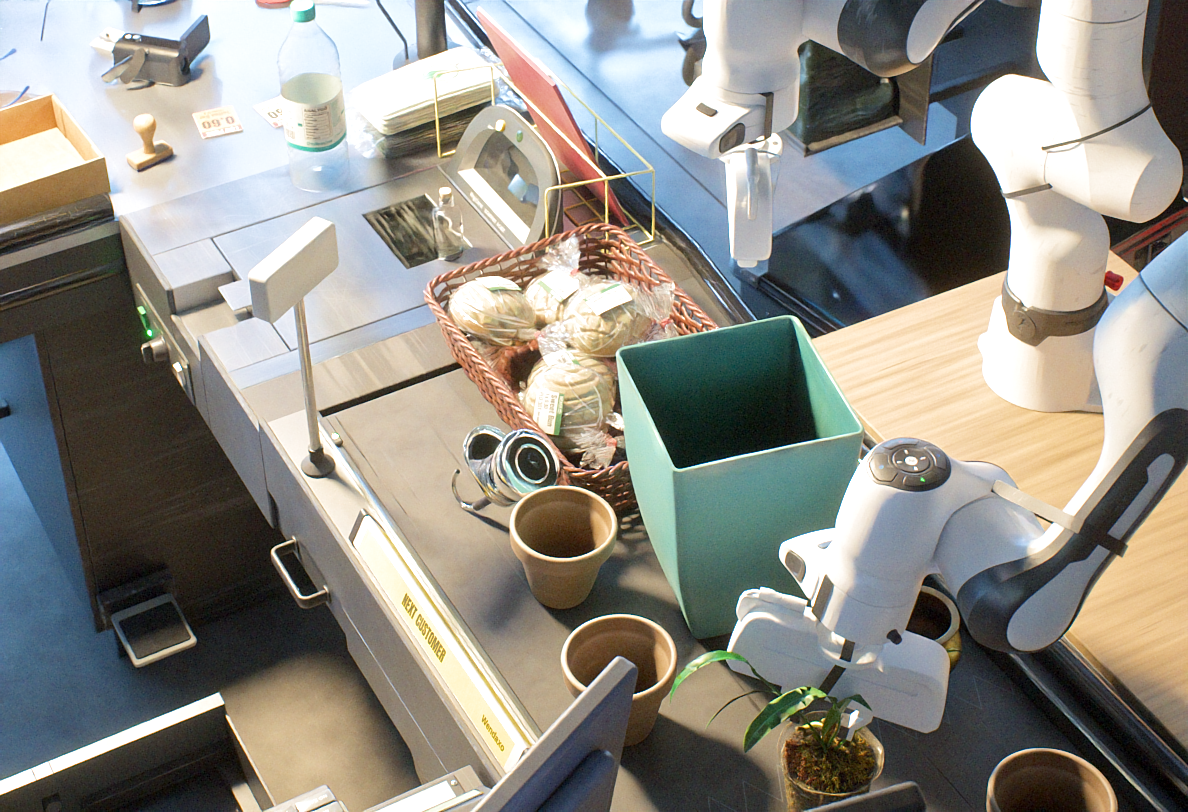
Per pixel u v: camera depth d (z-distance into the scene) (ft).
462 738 7.055
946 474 5.951
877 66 6.171
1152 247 12.261
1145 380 5.789
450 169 9.754
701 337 7.300
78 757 7.397
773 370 7.464
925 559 6.047
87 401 10.188
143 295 9.568
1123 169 7.668
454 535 7.863
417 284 9.109
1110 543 5.822
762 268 11.883
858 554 6.037
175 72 10.481
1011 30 13.751
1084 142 7.697
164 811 7.559
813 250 12.015
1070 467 8.180
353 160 9.894
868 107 13.486
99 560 10.742
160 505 10.745
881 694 6.362
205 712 7.546
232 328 8.909
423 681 7.281
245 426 8.557
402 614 7.464
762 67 6.200
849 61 13.218
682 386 7.397
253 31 10.944
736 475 6.814
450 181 9.740
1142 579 7.694
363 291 9.083
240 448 8.762
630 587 7.618
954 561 6.023
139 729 7.488
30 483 11.580
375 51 10.741
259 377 8.643
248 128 10.205
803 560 6.317
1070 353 8.316
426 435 8.318
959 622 7.095
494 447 7.808
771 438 7.620
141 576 10.933
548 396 8.014
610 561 7.726
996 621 5.867
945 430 8.375
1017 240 8.182
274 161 9.968
